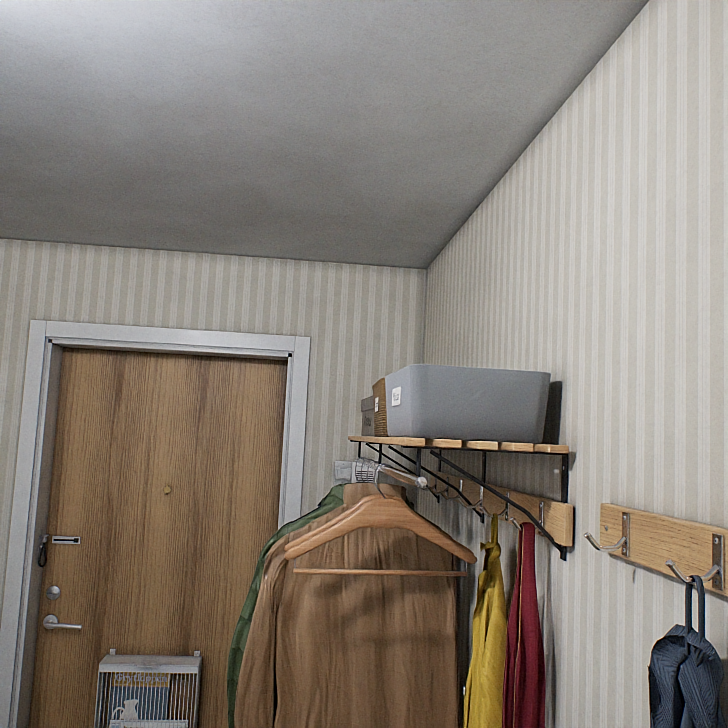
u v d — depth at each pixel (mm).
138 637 2719
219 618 2755
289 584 1805
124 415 2791
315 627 1785
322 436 2722
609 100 1196
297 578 1804
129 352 2815
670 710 785
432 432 1277
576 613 1207
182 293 2719
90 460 2762
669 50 1005
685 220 937
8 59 1343
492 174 1797
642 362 1030
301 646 1785
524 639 1279
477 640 1519
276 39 1230
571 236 1328
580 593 1195
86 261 2694
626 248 1101
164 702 2682
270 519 2810
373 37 1209
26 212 2321
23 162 1874
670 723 779
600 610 1117
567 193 1361
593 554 1154
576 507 1233
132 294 2700
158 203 2161
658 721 787
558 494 1317
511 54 1241
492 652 1453
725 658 799
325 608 1804
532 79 1322
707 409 862
